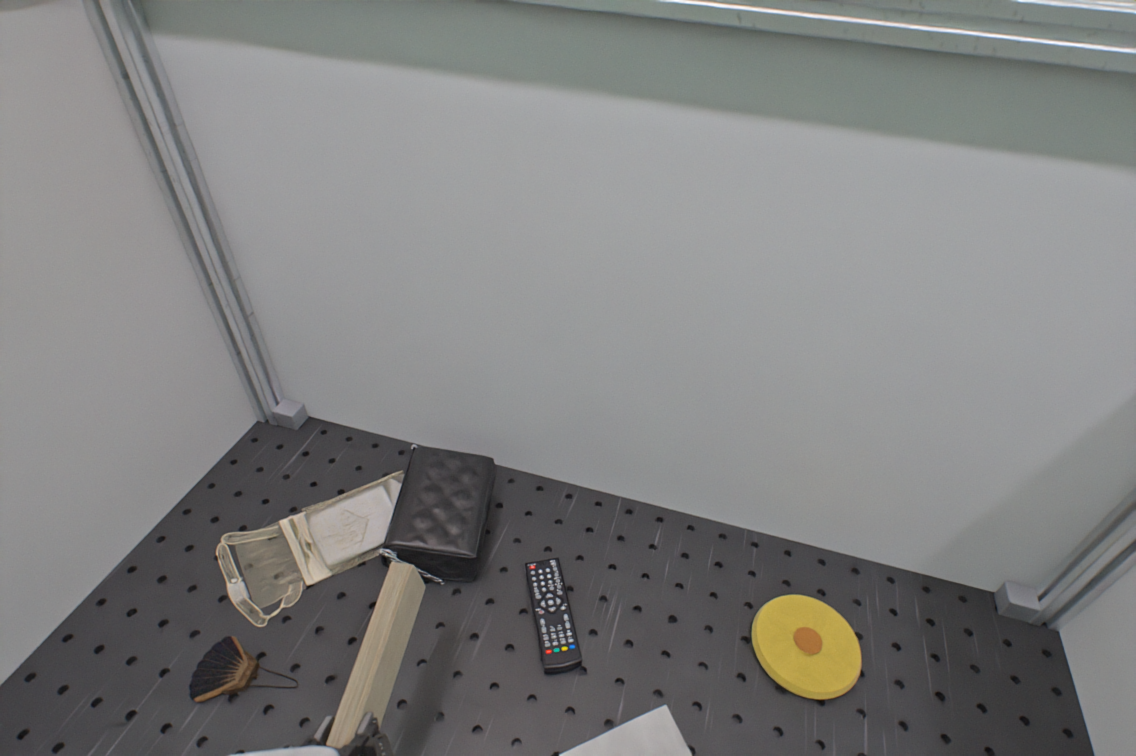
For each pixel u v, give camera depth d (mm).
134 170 800
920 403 767
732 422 871
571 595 906
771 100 600
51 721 754
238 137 800
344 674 810
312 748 452
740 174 653
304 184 818
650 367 850
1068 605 866
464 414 1021
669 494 1005
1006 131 563
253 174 831
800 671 817
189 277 919
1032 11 475
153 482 939
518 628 866
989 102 553
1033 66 528
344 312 948
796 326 748
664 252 735
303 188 822
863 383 772
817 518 945
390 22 654
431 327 917
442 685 805
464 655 835
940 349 715
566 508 1019
